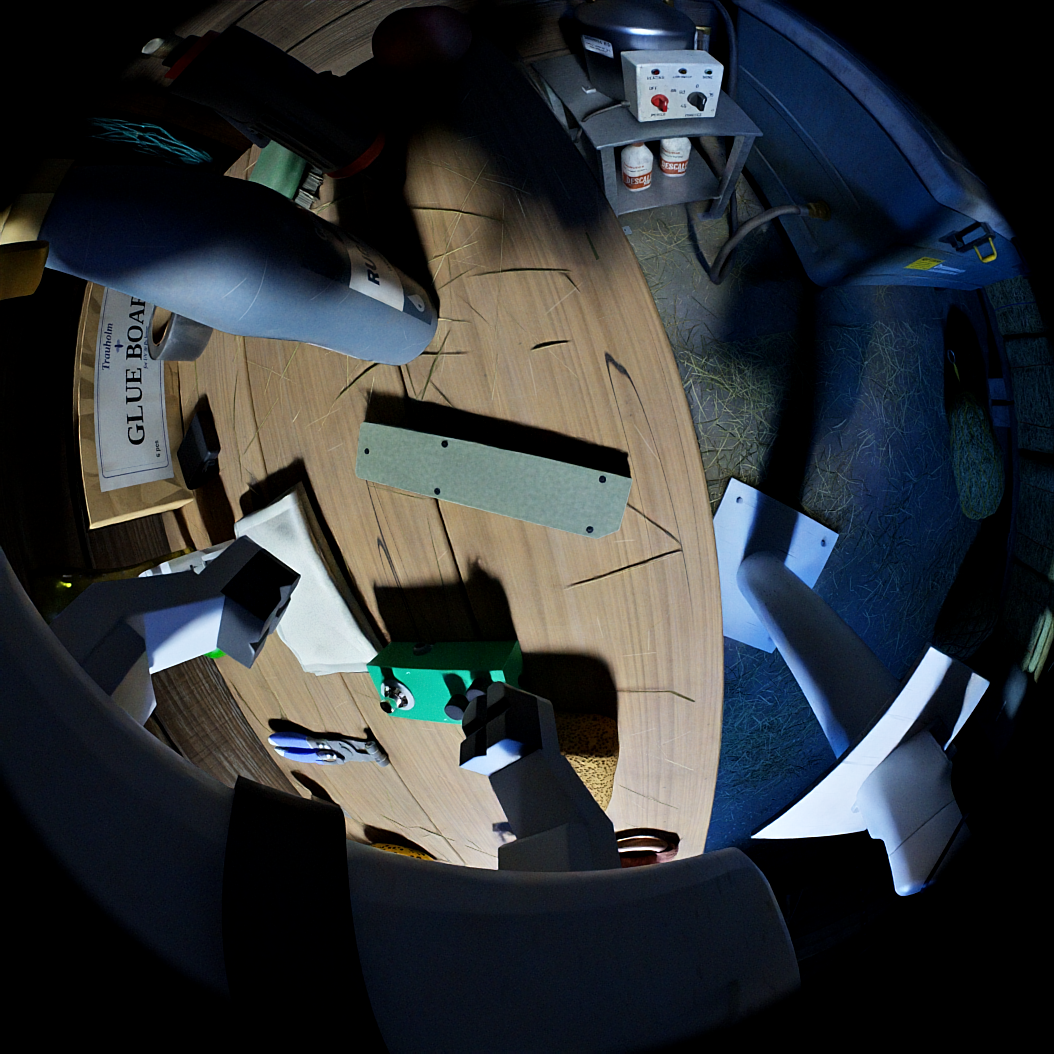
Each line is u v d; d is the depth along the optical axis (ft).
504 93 0.445
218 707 1.122
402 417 0.660
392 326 0.482
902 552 2.315
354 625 0.727
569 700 0.670
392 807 0.991
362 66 0.486
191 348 0.782
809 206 1.230
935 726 0.441
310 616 0.765
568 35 1.061
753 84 0.781
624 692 0.631
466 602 0.700
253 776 1.110
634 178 2.057
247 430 0.807
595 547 0.598
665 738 0.623
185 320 0.693
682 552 0.554
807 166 1.051
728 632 3.122
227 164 1.295
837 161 0.745
